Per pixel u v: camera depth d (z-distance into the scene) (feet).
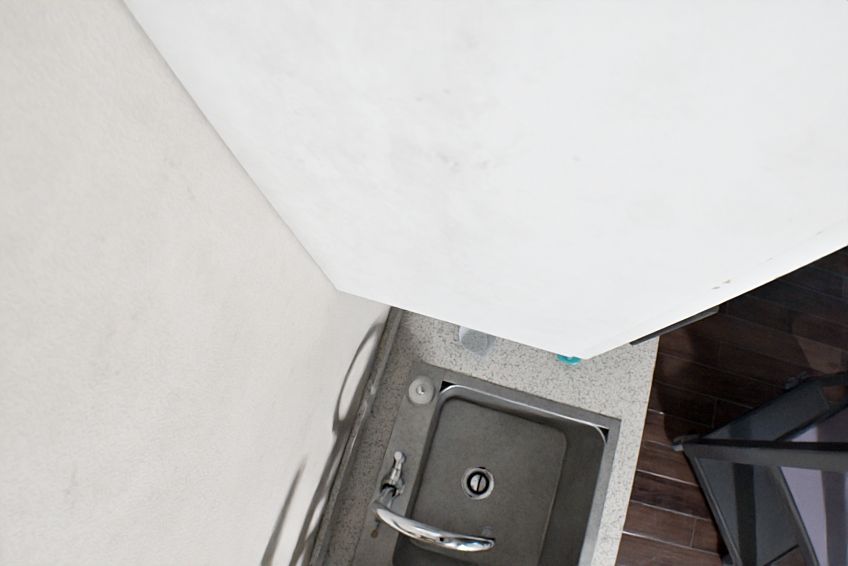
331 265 1.547
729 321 6.759
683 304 1.007
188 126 0.771
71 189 0.571
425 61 0.527
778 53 0.376
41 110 0.491
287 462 1.899
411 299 1.683
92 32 0.525
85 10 0.502
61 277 0.592
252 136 0.823
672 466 6.187
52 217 0.552
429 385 3.478
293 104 0.688
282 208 1.147
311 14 0.501
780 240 0.647
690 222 0.681
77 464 0.701
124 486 0.843
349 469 3.219
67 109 0.527
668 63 0.429
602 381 3.541
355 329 2.455
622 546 5.899
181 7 0.537
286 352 1.552
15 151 0.473
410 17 0.470
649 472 6.164
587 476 3.548
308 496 2.436
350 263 1.454
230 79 0.666
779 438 4.272
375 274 1.494
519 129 0.596
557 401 3.494
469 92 0.556
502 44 0.471
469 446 4.229
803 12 0.331
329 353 2.084
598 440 3.515
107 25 0.543
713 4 0.356
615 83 0.475
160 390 0.898
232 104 0.734
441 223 0.954
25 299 0.540
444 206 0.874
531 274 1.085
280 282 1.348
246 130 0.807
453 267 1.200
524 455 4.215
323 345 1.957
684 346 6.646
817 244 0.636
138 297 0.767
